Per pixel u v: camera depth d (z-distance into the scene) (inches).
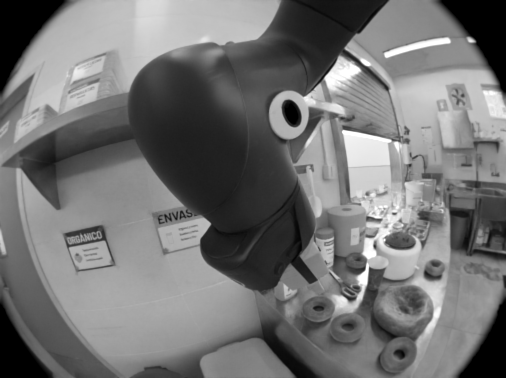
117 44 12.32
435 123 54.23
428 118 57.97
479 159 26.54
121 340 15.49
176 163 2.98
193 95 2.40
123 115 10.31
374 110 43.26
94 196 15.02
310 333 13.55
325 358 10.40
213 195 3.40
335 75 32.24
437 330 15.81
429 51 25.20
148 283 18.77
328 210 30.94
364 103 39.41
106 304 15.21
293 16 3.24
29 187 8.15
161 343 19.08
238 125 2.86
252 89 3.12
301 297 19.92
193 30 17.84
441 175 59.05
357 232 25.71
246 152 3.10
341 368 8.31
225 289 24.28
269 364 16.70
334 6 2.14
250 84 3.07
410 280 14.82
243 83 2.95
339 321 12.97
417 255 14.63
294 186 4.48
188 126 2.59
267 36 4.28
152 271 19.09
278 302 19.86
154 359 18.01
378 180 108.45
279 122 3.61
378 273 15.81
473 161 32.84
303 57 4.29
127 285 17.24
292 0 2.65
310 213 5.27
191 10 16.43
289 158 4.39
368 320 12.40
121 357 14.64
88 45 9.08
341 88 33.27
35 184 6.98
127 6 9.49
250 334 27.33
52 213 11.25
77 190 13.60
